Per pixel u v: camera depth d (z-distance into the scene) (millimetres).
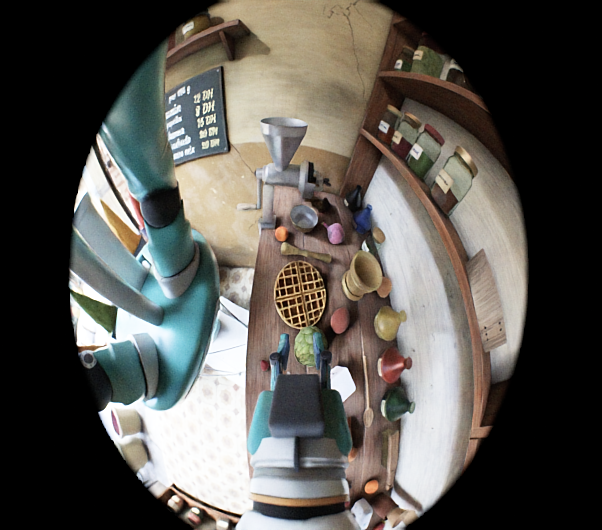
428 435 131
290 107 370
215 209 755
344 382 280
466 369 103
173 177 140
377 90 248
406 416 251
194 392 752
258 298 408
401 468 144
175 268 222
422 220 310
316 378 75
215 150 454
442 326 218
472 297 84
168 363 180
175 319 227
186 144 374
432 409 164
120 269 138
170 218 187
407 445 184
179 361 194
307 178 352
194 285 271
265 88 296
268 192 416
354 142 474
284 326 386
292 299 381
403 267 411
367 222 544
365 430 265
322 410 54
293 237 530
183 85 152
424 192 188
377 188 555
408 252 385
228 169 563
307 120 416
